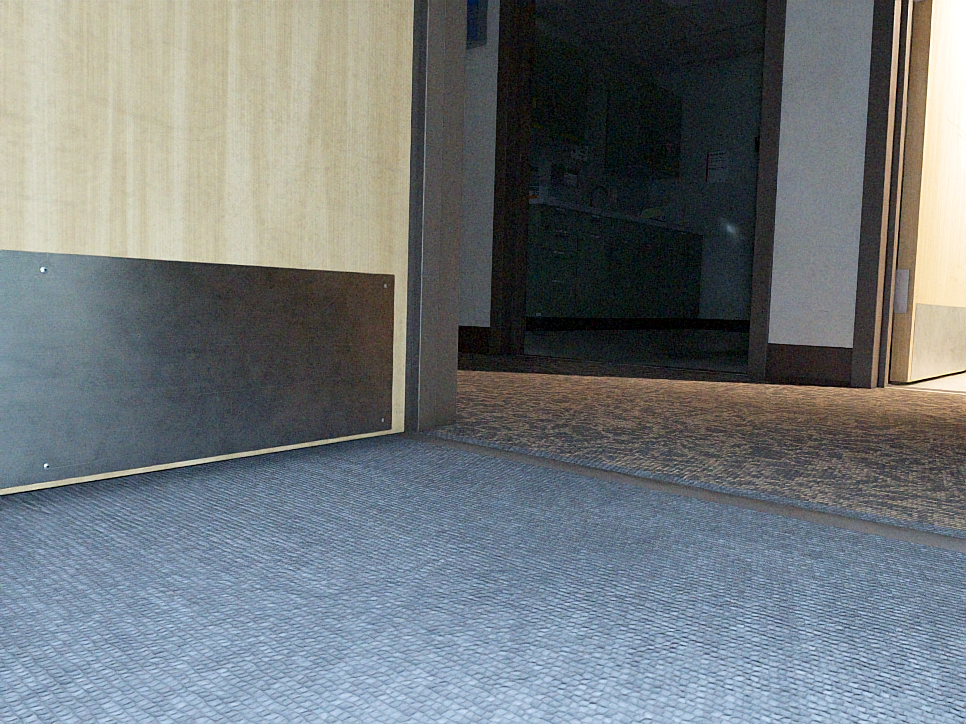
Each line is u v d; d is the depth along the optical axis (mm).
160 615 438
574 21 5982
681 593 497
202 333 771
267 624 431
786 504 733
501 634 428
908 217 1958
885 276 1915
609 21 5961
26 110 632
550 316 5286
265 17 802
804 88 1981
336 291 902
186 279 753
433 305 1082
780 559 570
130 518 625
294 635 418
